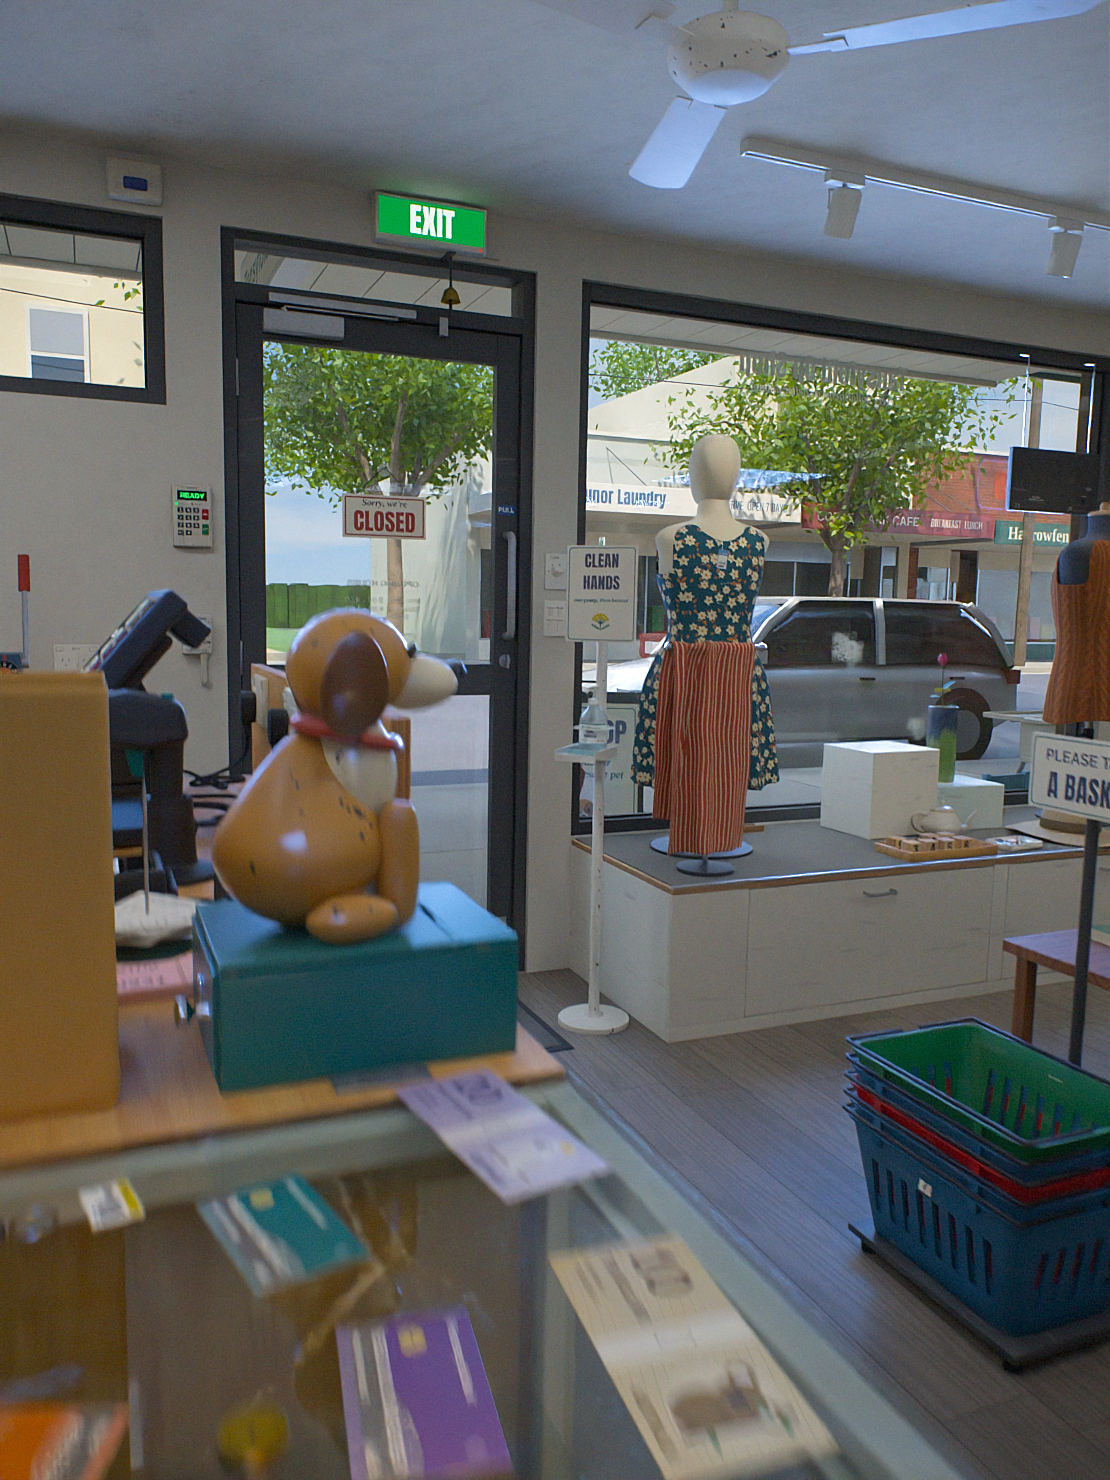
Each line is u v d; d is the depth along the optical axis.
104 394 3.019
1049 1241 1.756
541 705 3.602
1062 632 4.088
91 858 0.620
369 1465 0.378
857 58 2.375
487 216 3.346
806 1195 2.316
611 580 3.087
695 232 3.488
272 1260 0.497
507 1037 0.729
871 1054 2.024
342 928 0.685
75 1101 0.632
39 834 0.610
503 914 3.674
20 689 0.598
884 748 3.843
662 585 3.435
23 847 0.608
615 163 2.960
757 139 2.790
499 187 3.145
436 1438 0.391
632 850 3.523
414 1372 0.425
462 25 2.271
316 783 0.706
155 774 1.159
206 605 3.158
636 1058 3.006
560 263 3.453
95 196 2.928
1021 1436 1.647
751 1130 2.602
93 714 0.612
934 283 3.975
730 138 2.789
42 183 2.877
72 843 0.616
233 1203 0.541
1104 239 3.479
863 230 3.440
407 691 0.733
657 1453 0.386
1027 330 4.212
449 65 2.440
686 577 3.359
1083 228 3.242
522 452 3.497
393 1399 0.411
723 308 3.728
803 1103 2.750
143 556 3.077
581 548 3.111
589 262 3.490
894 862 3.424
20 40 2.367
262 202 3.092
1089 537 4.052
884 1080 1.993
